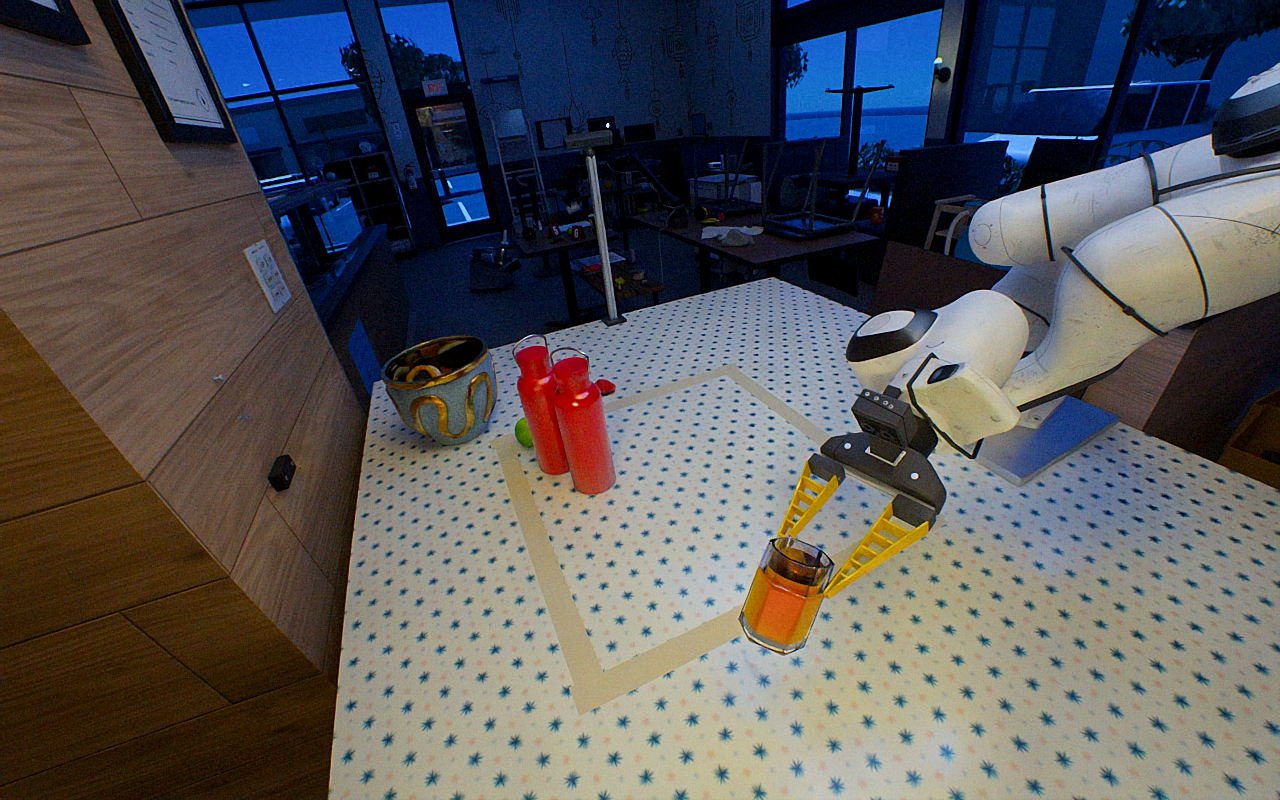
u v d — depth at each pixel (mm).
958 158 3233
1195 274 325
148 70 560
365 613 604
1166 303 344
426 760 443
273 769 671
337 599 743
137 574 454
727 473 783
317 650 627
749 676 492
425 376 927
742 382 1028
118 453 397
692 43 6822
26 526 390
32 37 400
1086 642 467
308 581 670
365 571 668
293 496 710
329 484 866
